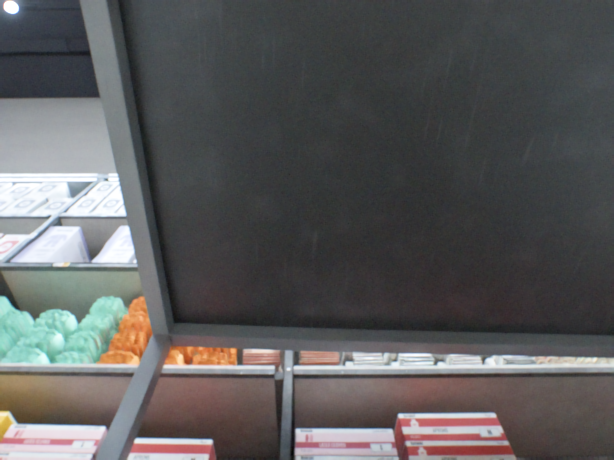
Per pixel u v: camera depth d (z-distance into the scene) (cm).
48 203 200.0
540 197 79.6
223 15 62.7
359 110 70.7
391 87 68.5
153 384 84.7
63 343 122.4
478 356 110.2
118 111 66.6
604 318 97.4
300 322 98.3
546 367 104.0
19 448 85.6
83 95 672.7
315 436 88.7
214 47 65.2
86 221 184.9
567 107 70.1
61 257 161.7
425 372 103.0
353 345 96.3
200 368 104.4
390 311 96.2
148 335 124.3
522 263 88.5
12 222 185.4
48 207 195.2
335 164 76.2
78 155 400.3
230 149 74.6
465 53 65.5
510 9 62.0
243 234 84.7
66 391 107.8
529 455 124.2
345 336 96.8
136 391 80.2
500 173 76.9
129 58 66.1
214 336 95.0
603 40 64.2
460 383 105.1
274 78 67.8
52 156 398.1
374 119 71.5
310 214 82.0
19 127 501.6
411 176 77.4
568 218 82.2
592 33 63.7
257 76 67.7
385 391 106.8
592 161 75.5
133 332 119.3
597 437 118.9
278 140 73.7
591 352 97.7
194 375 103.3
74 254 171.3
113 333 127.5
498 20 62.8
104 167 368.6
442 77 67.6
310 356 110.4
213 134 73.1
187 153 75.1
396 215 82.0
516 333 99.9
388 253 87.1
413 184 78.3
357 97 69.5
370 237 84.9
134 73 67.4
